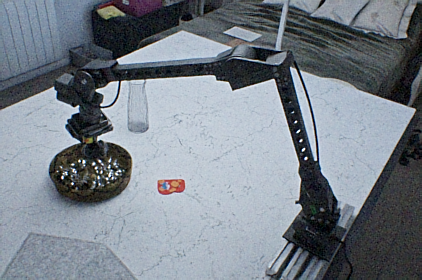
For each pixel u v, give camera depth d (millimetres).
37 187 1269
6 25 3011
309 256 1135
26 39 3187
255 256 1120
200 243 1142
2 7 2947
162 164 1401
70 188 1265
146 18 3685
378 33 3291
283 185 1362
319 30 3193
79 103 1060
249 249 1138
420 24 3388
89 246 1102
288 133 1609
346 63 2797
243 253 1125
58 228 1147
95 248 1097
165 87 1826
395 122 1733
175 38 2267
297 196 1324
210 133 1569
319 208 1048
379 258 2240
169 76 979
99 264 1053
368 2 3353
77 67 3709
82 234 1136
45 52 3373
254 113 1708
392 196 2651
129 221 1186
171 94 1781
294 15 3430
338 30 3286
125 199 1255
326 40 3102
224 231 1183
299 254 1099
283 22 1937
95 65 1025
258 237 1175
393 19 3273
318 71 2667
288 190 1344
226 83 1899
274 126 1641
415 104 3647
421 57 3702
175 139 1521
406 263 2227
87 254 1081
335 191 1358
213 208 1253
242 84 905
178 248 1122
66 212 1196
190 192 1301
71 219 1176
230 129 1601
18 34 3116
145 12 3625
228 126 1617
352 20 3353
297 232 1120
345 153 1531
